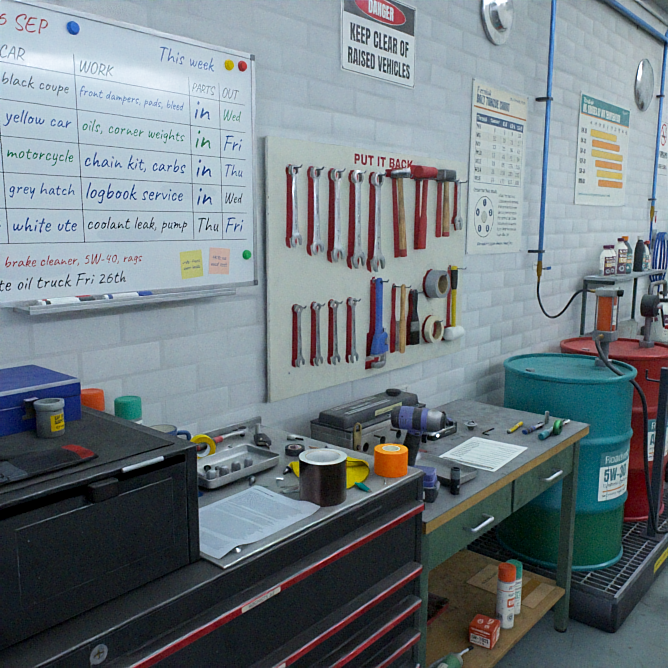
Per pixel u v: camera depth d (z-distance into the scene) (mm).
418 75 2643
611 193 4381
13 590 1012
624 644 2770
